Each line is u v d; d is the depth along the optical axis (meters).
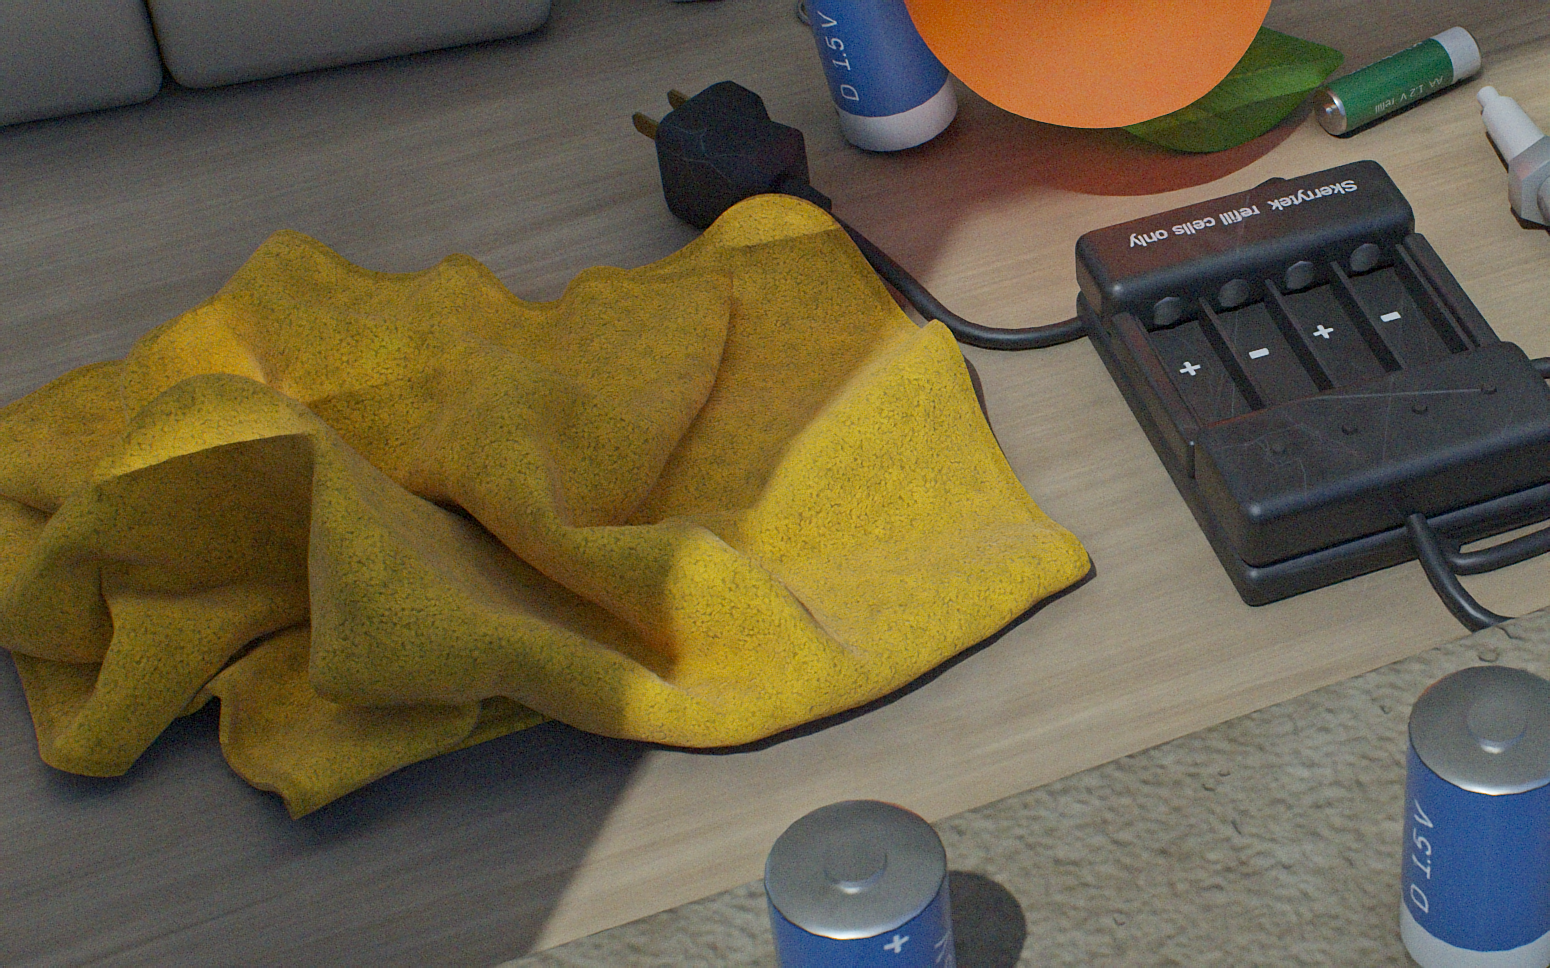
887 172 0.874
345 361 0.750
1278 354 0.800
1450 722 0.606
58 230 0.857
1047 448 0.792
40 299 0.836
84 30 0.873
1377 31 0.922
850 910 0.575
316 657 0.695
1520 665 0.700
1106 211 0.861
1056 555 0.750
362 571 0.688
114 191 0.869
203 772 0.715
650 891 0.690
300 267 0.822
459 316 0.807
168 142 0.885
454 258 0.821
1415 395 0.758
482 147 0.883
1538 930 0.625
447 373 0.747
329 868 0.695
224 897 0.689
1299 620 0.749
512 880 0.692
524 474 0.719
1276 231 0.807
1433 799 0.603
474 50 0.916
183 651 0.713
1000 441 0.794
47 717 0.723
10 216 0.861
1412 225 0.817
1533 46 0.916
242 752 0.714
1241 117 0.883
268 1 0.883
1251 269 0.803
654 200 0.865
